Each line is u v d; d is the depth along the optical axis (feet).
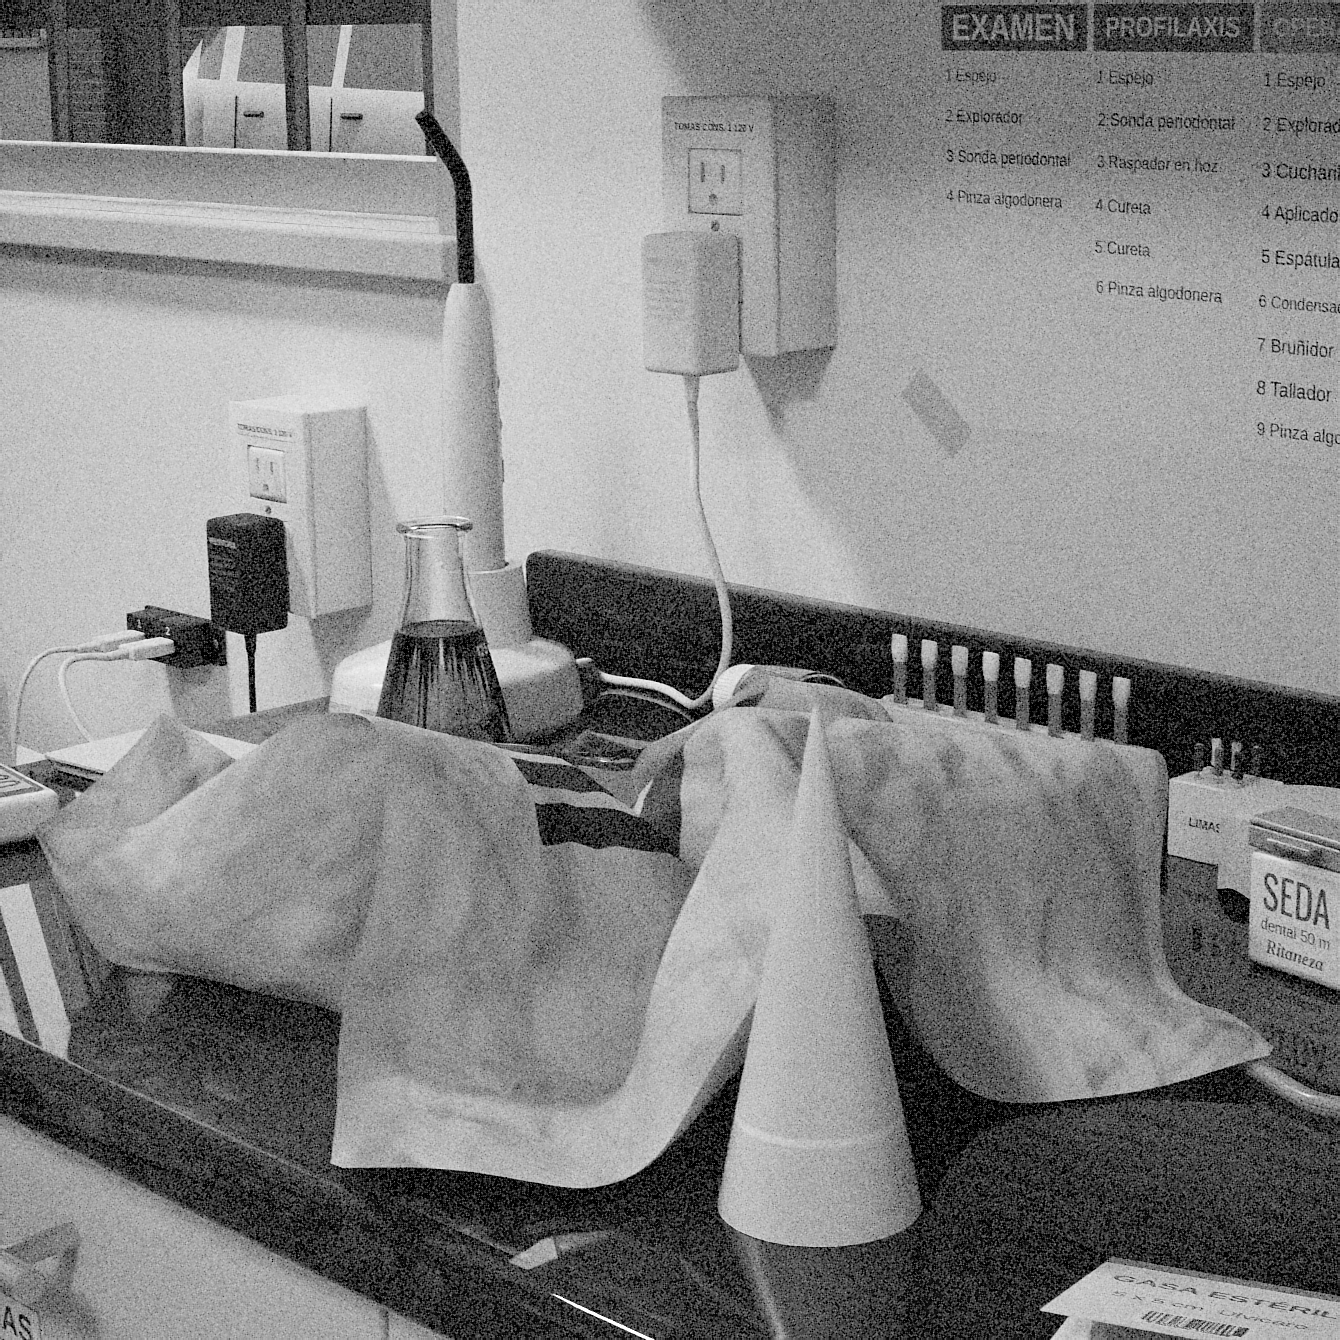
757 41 4.289
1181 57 3.744
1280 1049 2.908
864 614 4.201
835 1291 2.386
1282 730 3.678
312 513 5.082
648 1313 2.352
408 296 4.991
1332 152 3.604
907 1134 2.538
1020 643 3.996
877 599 4.310
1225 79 3.701
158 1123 2.796
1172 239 3.805
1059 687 3.739
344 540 5.145
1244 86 3.682
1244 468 3.789
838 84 4.188
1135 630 3.968
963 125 4.029
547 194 4.686
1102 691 3.882
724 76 4.351
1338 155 3.599
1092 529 3.992
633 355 4.604
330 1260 2.611
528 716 4.165
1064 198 3.923
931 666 3.893
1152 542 3.920
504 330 4.822
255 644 5.170
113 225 5.499
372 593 5.213
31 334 5.903
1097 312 3.916
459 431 4.191
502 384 4.850
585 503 4.750
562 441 4.764
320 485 5.088
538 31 4.634
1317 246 3.645
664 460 4.594
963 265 4.073
